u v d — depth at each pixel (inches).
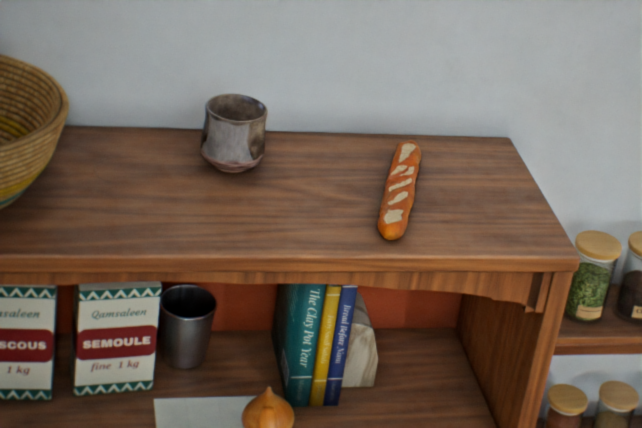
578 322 84.46
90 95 74.55
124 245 65.47
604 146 83.87
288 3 74.51
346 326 76.34
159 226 67.38
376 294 84.97
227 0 73.63
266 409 74.30
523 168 78.52
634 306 84.78
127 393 77.18
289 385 77.69
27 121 70.03
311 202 71.59
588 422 93.85
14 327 73.10
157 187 70.58
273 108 77.45
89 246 64.96
